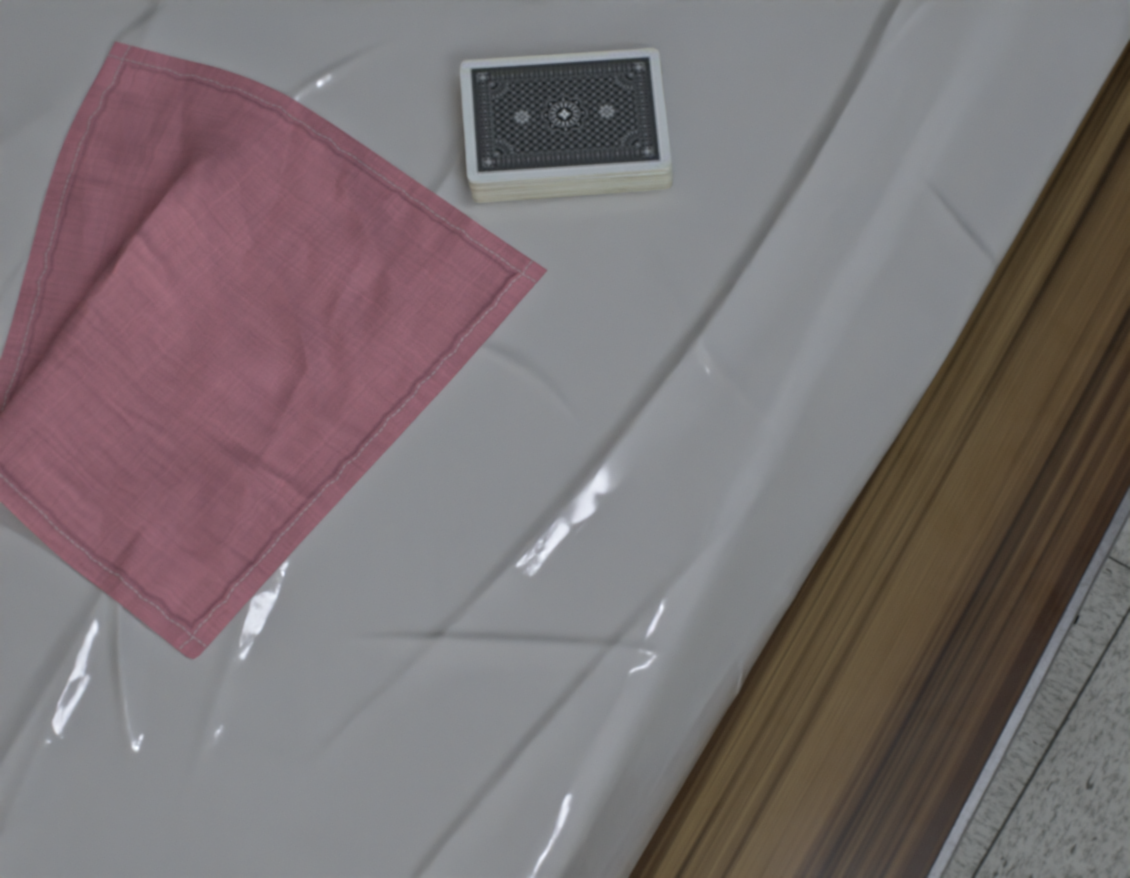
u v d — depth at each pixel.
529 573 1.083
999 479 1.441
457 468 1.109
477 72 1.180
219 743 1.055
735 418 1.106
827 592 1.412
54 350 1.122
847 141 1.169
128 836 1.038
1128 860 1.799
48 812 1.042
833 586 1.414
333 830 1.036
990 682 1.388
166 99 1.194
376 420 1.118
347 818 1.038
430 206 1.166
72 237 1.162
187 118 1.189
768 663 1.394
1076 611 1.405
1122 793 1.821
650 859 1.346
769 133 1.180
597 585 1.075
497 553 1.089
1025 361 1.474
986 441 1.452
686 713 1.097
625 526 1.088
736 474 1.092
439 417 1.120
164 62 1.203
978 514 1.432
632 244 1.157
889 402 1.164
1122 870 1.796
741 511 1.087
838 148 1.168
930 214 1.164
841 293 1.130
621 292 1.146
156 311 1.138
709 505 1.086
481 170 1.156
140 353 1.131
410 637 1.073
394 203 1.167
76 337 1.125
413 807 1.037
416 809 1.036
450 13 1.215
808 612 1.407
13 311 1.146
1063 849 1.804
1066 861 1.800
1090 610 1.884
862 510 1.434
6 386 1.128
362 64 1.203
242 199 1.164
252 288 1.149
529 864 1.016
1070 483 1.440
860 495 1.438
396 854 1.028
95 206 1.169
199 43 1.209
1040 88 1.212
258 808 1.042
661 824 1.355
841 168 1.163
